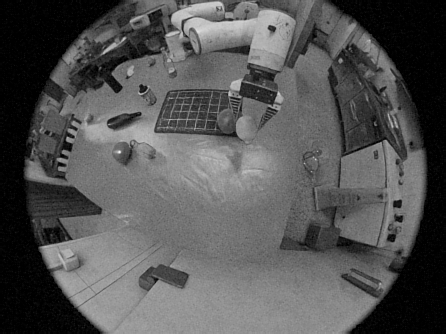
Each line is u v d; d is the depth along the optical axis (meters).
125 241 0.510
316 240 1.065
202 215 0.533
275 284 0.397
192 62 0.681
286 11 0.529
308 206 1.343
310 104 1.575
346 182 1.209
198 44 0.179
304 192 1.369
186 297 0.255
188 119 0.598
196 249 0.508
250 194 0.548
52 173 0.474
